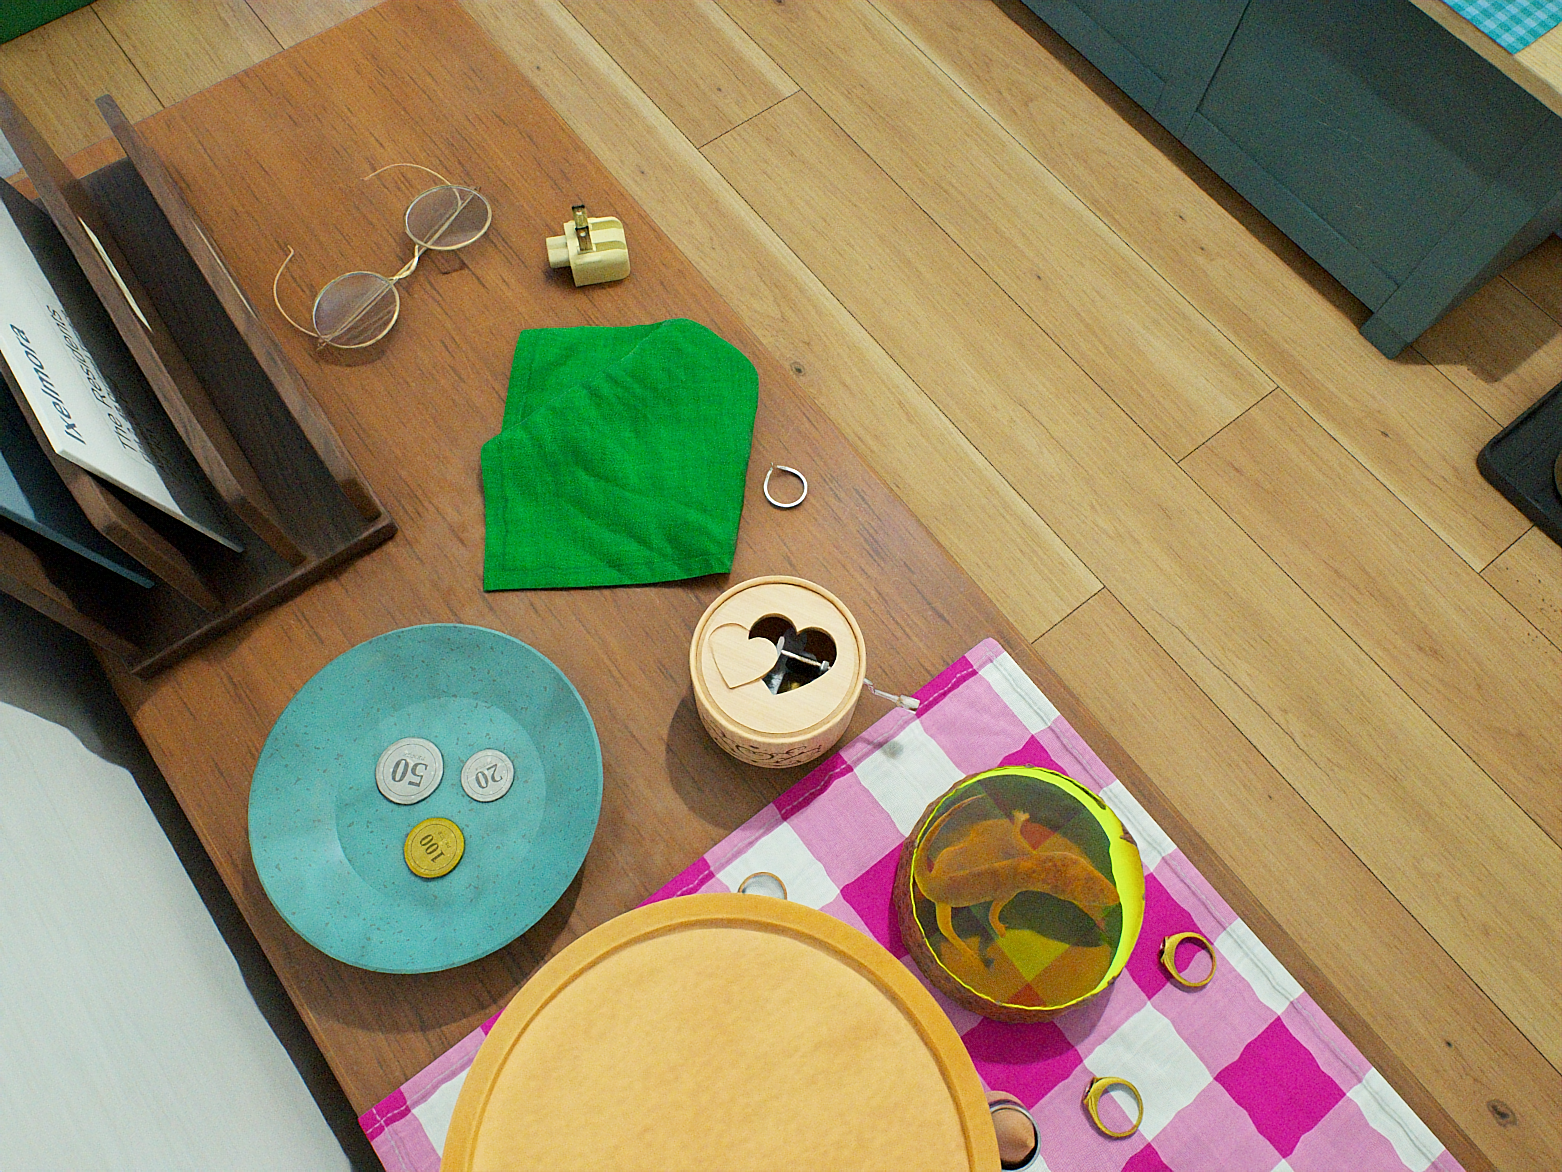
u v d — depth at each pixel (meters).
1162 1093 0.415
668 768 0.458
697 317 0.541
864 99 1.666
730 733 0.424
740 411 0.507
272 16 1.703
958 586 0.491
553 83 1.665
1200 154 1.561
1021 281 1.548
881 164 1.620
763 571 0.492
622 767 0.458
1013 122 1.655
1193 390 1.488
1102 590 1.378
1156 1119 0.411
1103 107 1.670
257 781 0.422
